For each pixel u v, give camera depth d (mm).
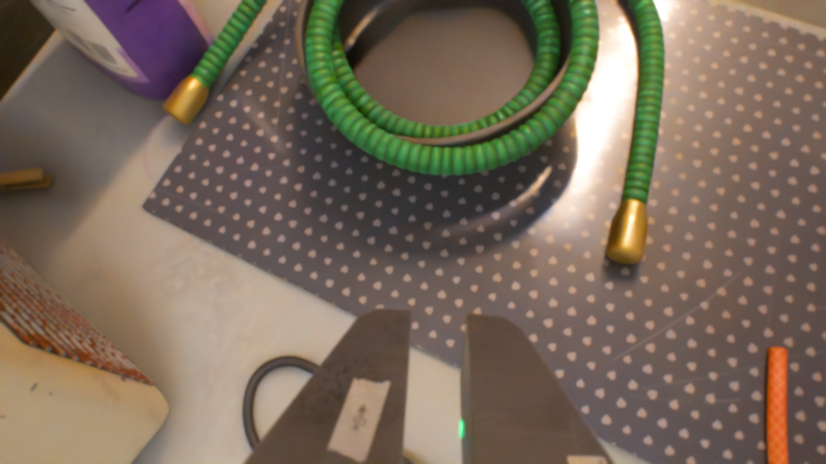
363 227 459
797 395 387
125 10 439
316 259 455
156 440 428
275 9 540
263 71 516
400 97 482
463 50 490
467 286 435
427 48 495
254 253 463
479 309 429
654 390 398
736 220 428
